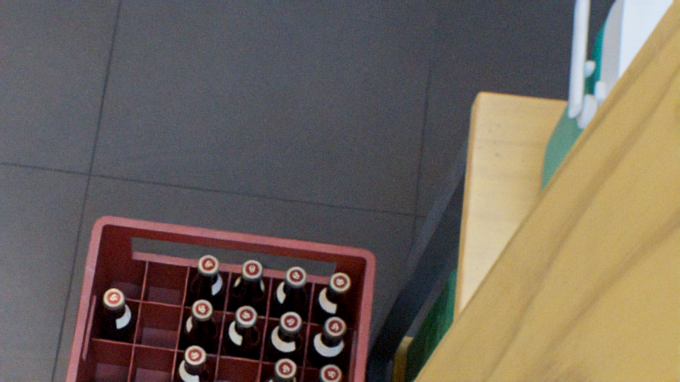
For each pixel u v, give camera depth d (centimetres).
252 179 226.8
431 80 232.7
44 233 223.8
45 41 235.7
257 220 224.3
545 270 83.8
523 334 87.4
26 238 223.5
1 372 215.8
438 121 230.1
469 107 230.9
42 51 235.1
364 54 234.5
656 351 60.3
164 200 225.6
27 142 229.3
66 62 234.4
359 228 223.7
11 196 226.0
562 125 119.8
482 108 130.2
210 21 236.9
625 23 101.5
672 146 62.4
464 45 234.8
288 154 228.3
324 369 168.0
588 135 78.1
